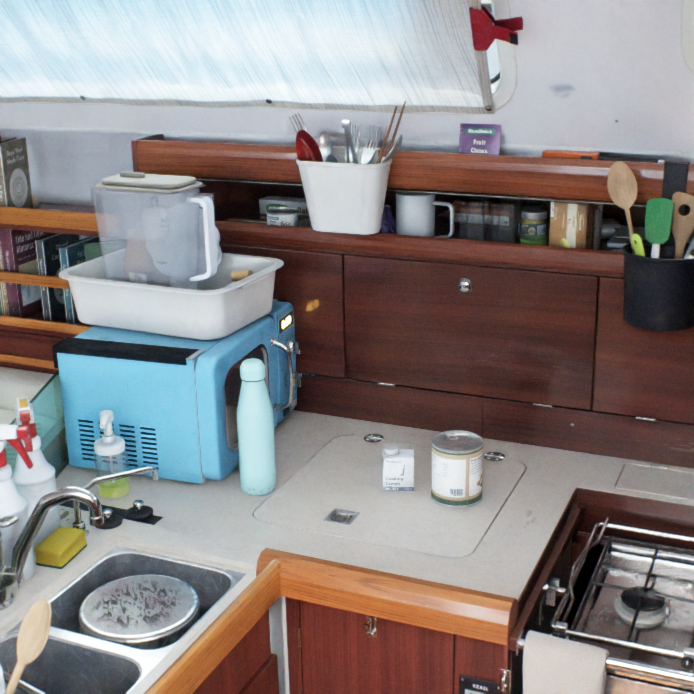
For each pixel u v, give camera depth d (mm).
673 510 2043
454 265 2251
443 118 2208
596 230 2226
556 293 2181
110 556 1917
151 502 2082
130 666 1620
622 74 1986
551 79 2048
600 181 2077
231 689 1729
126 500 2092
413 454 2097
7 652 1679
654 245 2010
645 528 2077
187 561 1892
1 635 1680
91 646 1650
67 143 3056
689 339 2100
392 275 2315
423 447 2305
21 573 1725
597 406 2218
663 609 1827
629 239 2192
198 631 1662
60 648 1673
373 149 2243
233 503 2073
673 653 1633
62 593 1804
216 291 2091
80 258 2962
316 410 2495
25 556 1709
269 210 2491
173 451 2123
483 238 2418
